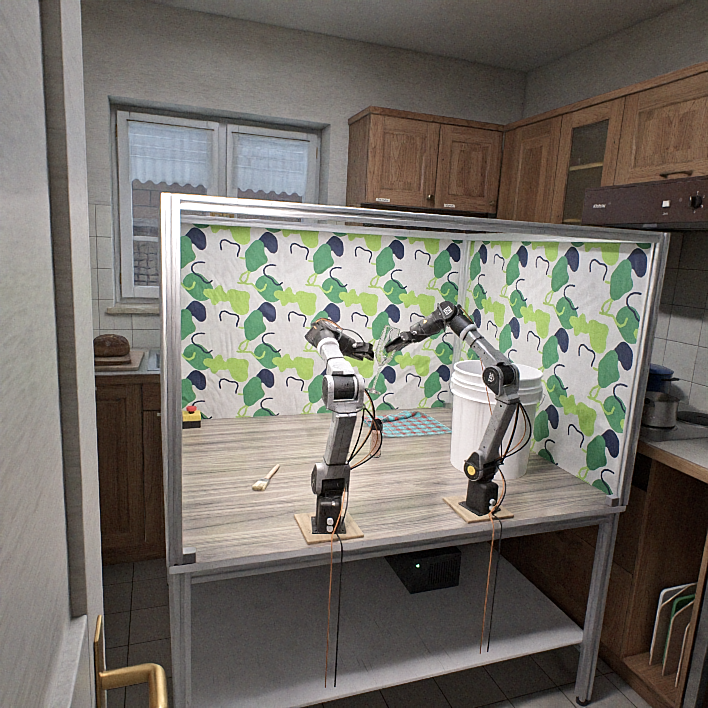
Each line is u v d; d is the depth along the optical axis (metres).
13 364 0.270
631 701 1.918
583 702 1.881
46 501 0.343
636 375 1.664
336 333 1.567
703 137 1.893
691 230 2.248
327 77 2.940
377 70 3.018
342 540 1.444
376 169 2.778
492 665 2.050
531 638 1.861
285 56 2.851
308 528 1.476
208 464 1.884
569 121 2.500
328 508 1.441
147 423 2.409
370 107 2.696
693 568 1.956
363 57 2.980
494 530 1.601
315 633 1.829
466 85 3.202
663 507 1.843
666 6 2.368
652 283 1.605
